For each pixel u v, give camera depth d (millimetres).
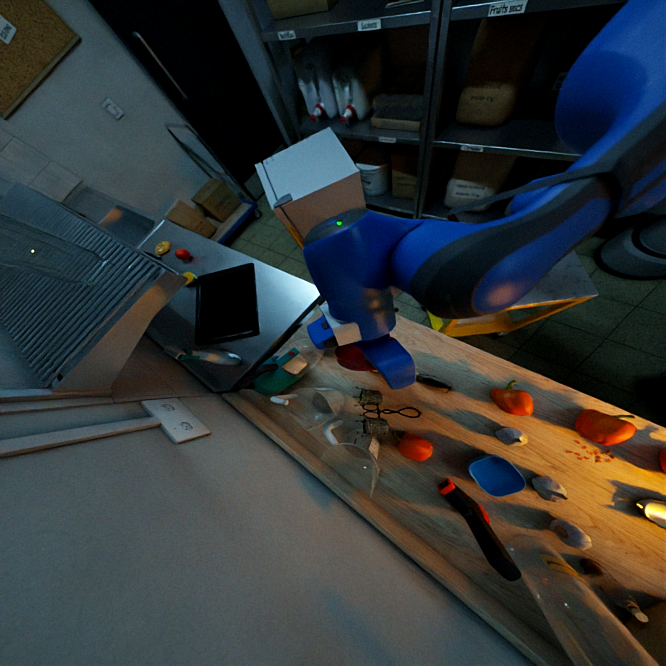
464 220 1511
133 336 443
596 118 162
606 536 453
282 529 401
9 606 196
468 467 514
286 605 298
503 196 171
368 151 1583
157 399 553
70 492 295
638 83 134
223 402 721
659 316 1178
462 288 160
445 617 401
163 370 708
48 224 590
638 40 137
